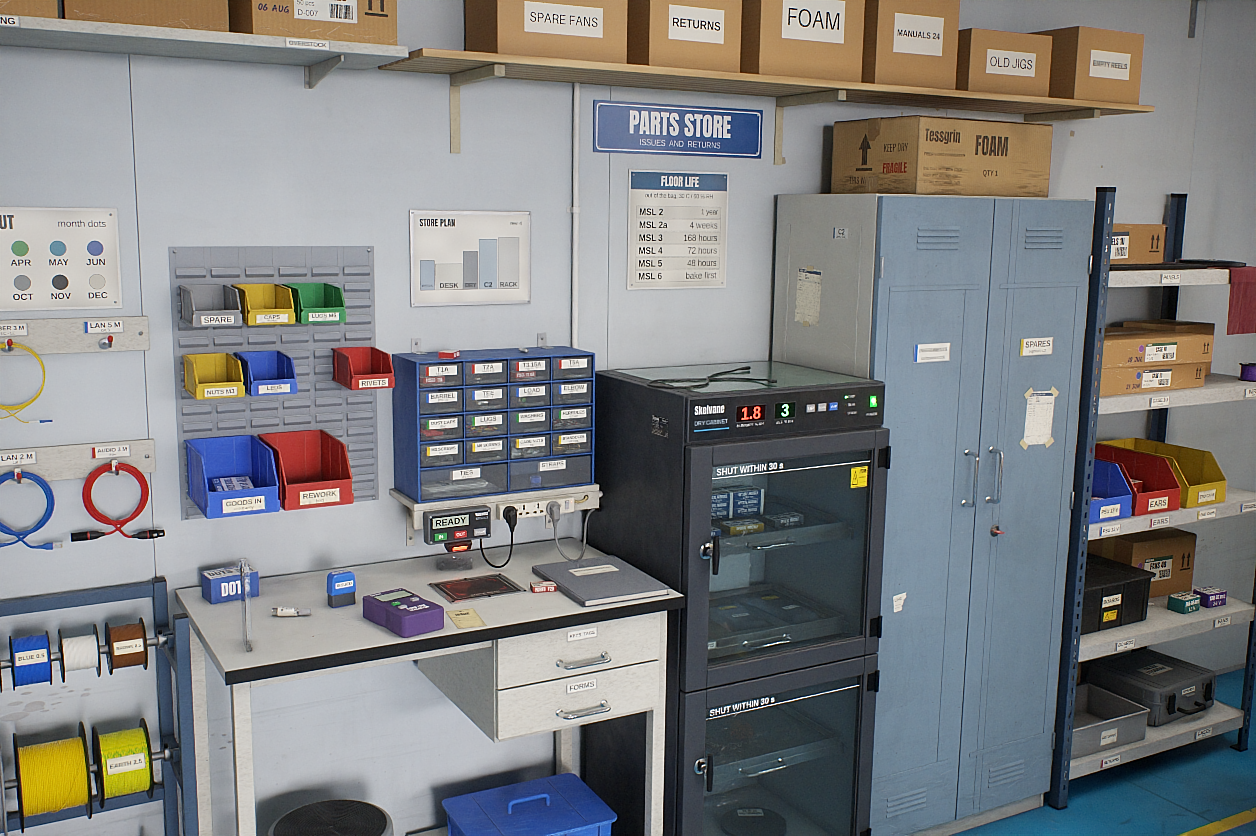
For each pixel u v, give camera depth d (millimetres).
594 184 3117
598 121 3091
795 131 3393
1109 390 3528
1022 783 3575
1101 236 3369
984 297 3206
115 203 2578
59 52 2484
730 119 3280
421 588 2763
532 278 3072
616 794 3142
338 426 2884
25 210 2494
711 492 2757
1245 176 4369
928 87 3293
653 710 2794
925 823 3401
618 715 2735
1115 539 4049
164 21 2313
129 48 2449
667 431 2792
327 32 2464
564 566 2892
